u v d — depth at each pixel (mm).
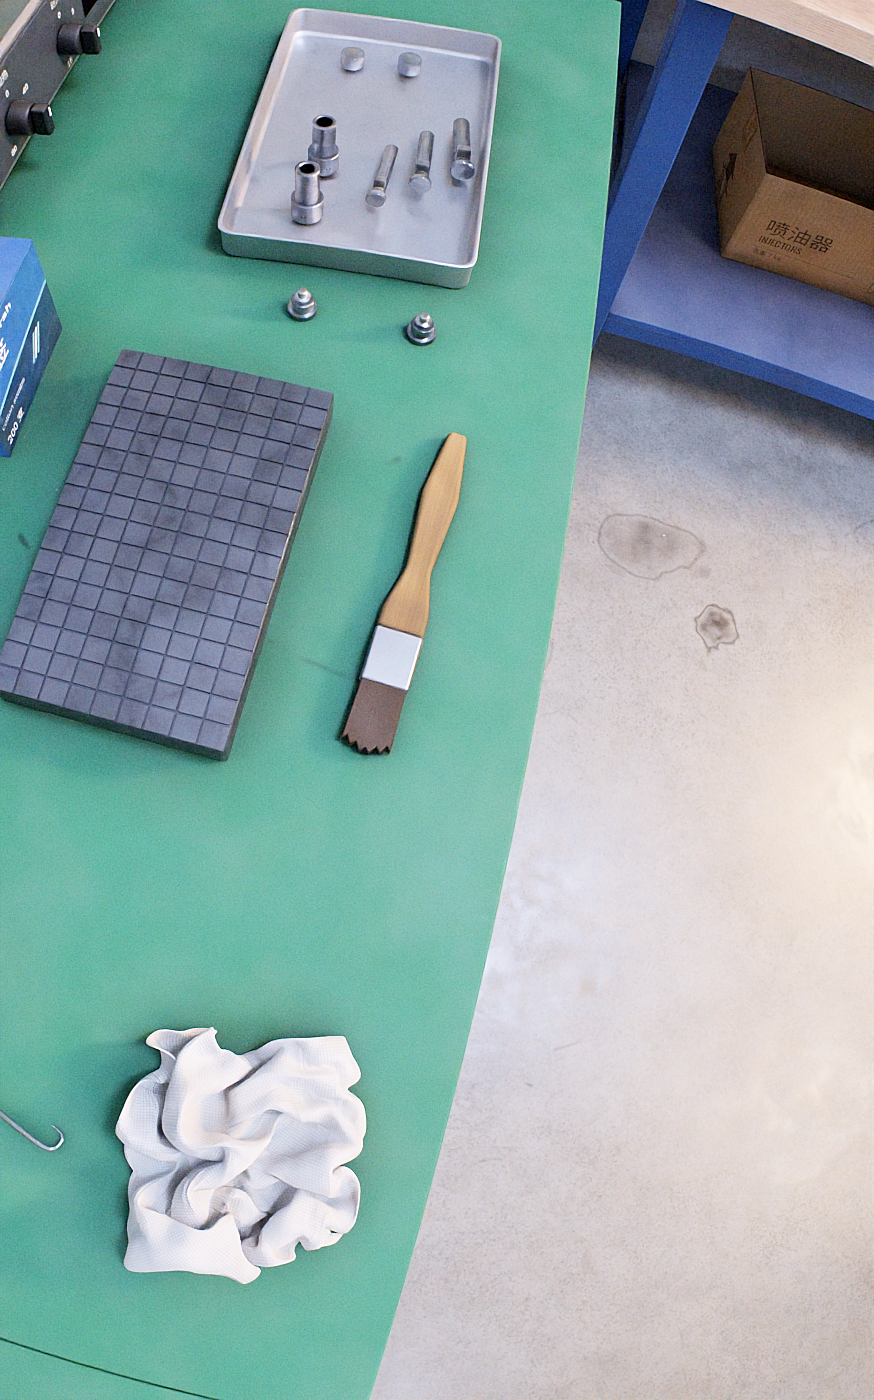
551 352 553
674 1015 1256
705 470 1437
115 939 478
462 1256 1185
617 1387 1133
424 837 489
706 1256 1177
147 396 516
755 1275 1167
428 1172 452
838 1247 1172
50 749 499
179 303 559
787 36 1277
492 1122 1227
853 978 1263
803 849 1306
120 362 522
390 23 598
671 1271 1173
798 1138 1213
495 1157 1216
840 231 1169
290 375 547
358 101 600
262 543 497
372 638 503
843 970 1266
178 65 612
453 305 560
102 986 472
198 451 509
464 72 610
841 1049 1240
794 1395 1117
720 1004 1259
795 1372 1127
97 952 476
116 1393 424
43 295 512
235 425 512
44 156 591
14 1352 428
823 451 1450
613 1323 1157
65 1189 449
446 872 486
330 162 567
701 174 1350
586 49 622
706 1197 1197
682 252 1309
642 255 1305
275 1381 426
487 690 506
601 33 628
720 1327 1150
